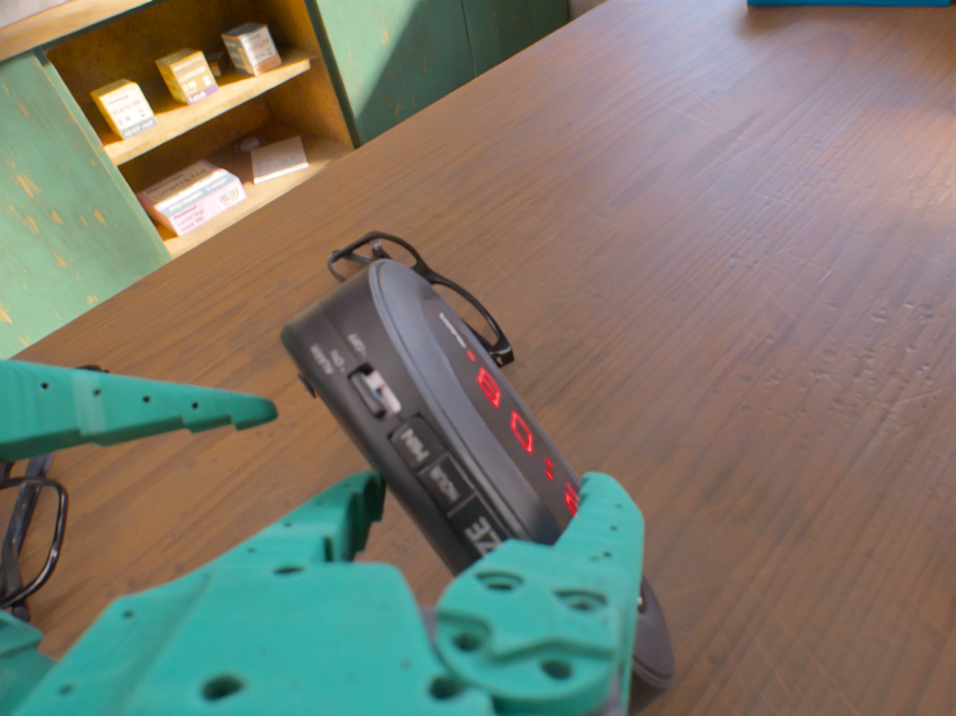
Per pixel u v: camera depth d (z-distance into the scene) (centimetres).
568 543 11.2
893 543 22.1
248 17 179.0
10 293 133.9
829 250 32.9
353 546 13.4
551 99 50.2
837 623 20.6
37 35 119.2
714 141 42.0
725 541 23.1
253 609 7.2
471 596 7.4
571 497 17.3
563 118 47.7
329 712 5.8
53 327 142.5
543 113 48.8
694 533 23.5
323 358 13.8
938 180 35.3
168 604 8.4
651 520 24.2
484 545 12.5
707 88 47.2
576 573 8.1
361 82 172.4
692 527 23.7
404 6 172.3
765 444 25.6
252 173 181.5
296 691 6.0
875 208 34.6
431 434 12.7
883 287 30.5
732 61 49.6
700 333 30.4
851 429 25.4
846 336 28.8
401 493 12.8
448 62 190.1
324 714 5.8
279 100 196.5
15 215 129.1
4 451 14.0
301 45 167.9
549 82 52.4
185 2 174.9
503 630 6.8
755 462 25.1
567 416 28.3
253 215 45.4
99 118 159.0
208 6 179.4
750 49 50.5
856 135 39.7
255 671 6.3
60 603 26.0
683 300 32.1
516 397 19.2
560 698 6.2
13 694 12.2
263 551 11.0
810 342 28.9
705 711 19.5
